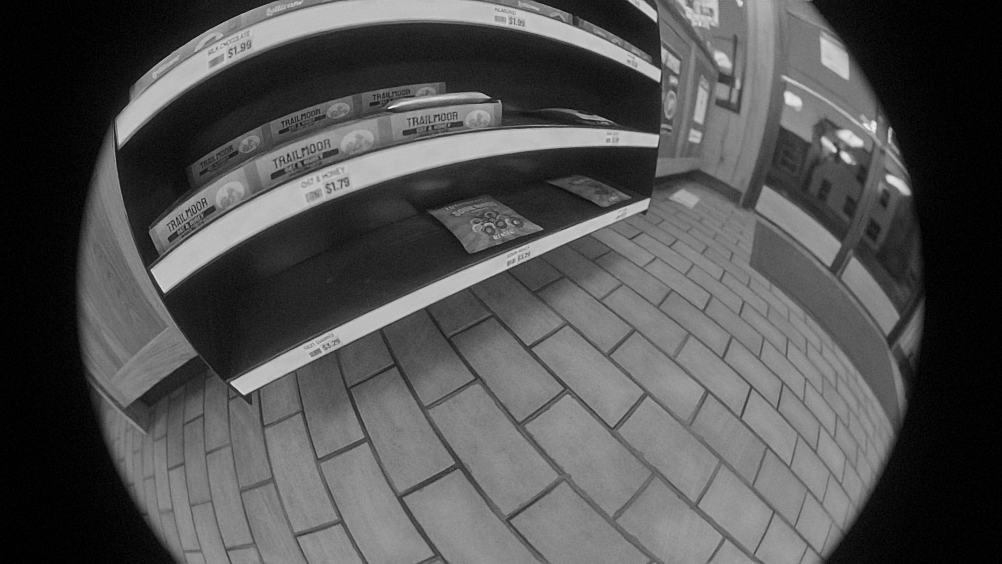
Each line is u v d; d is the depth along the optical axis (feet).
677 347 1.483
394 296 0.971
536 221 1.471
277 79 0.589
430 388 1.304
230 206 0.464
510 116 1.437
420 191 1.451
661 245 2.418
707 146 4.181
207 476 0.558
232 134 0.586
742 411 1.063
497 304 1.768
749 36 1.637
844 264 2.018
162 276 0.314
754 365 1.296
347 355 1.415
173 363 0.708
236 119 0.560
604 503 0.849
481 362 1.437
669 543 0.621
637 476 0.925
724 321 1.635
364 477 0.908
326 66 0.705
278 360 0.739
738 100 2.979
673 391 1.252
